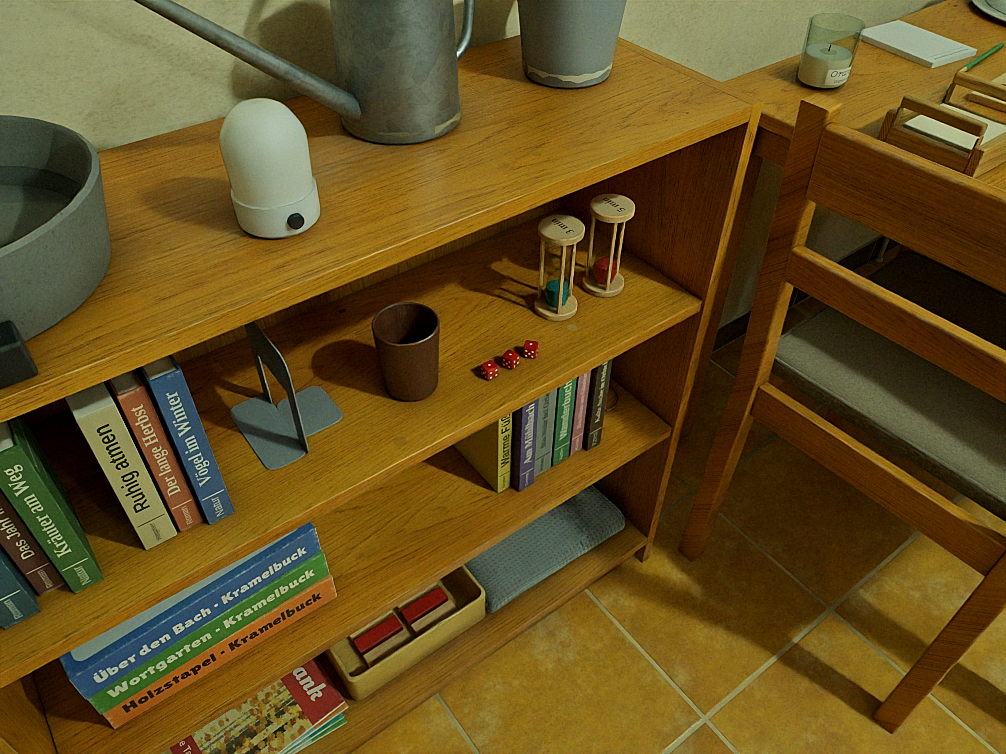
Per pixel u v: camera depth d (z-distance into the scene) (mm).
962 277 1258
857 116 1060
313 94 685
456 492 1070
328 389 874
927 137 965
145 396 624
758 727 1195
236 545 724
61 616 672
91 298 573
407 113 722
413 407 854
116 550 720
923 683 1097
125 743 827
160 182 693
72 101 715
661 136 759
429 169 711
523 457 1023
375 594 956
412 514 1043
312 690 1135
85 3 678
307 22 805
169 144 745
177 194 679
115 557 714
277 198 603
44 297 526
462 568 1228
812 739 1182
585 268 1041
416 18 672
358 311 974
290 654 900
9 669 638
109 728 838
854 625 1319
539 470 1086
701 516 1331
